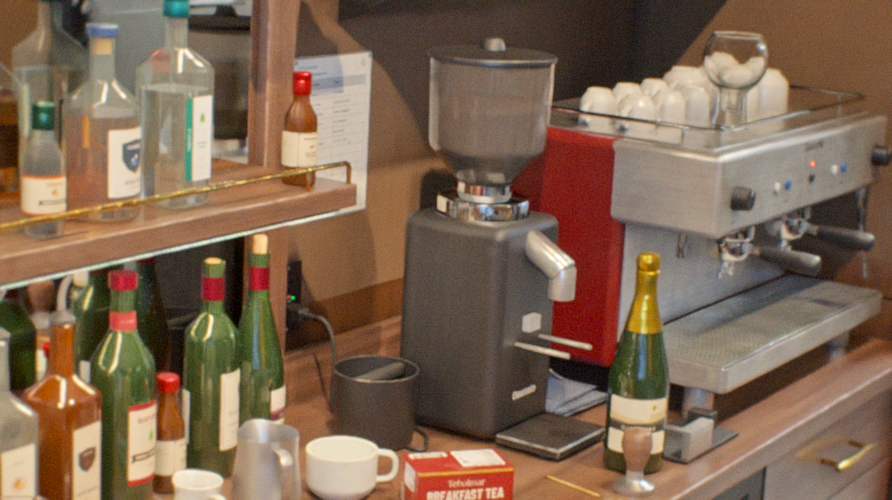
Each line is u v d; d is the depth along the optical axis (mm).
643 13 3432
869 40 3179
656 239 2798
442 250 2524
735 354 2714
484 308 2498
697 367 2662
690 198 2613
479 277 2495
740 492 2661
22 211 1990
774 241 3212
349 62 2685
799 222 3005
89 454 2121
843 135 2963
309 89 2364
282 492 2159
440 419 2576
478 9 2966
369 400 2464
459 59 2444
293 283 2651
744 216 2670
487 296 2492
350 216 2759
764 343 2784
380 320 2878
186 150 2165
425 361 2574
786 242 3035
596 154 2693
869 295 3143
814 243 3303
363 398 2465
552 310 2622
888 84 3172
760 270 3180
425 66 2863
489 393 2521
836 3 3204
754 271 3157
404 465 2290
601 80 3371
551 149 2737
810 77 3256
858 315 3091
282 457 2154
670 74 3067
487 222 2504
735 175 2616
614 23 3376
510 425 2572
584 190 2715
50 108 1964
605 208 2699
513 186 2789
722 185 2586
